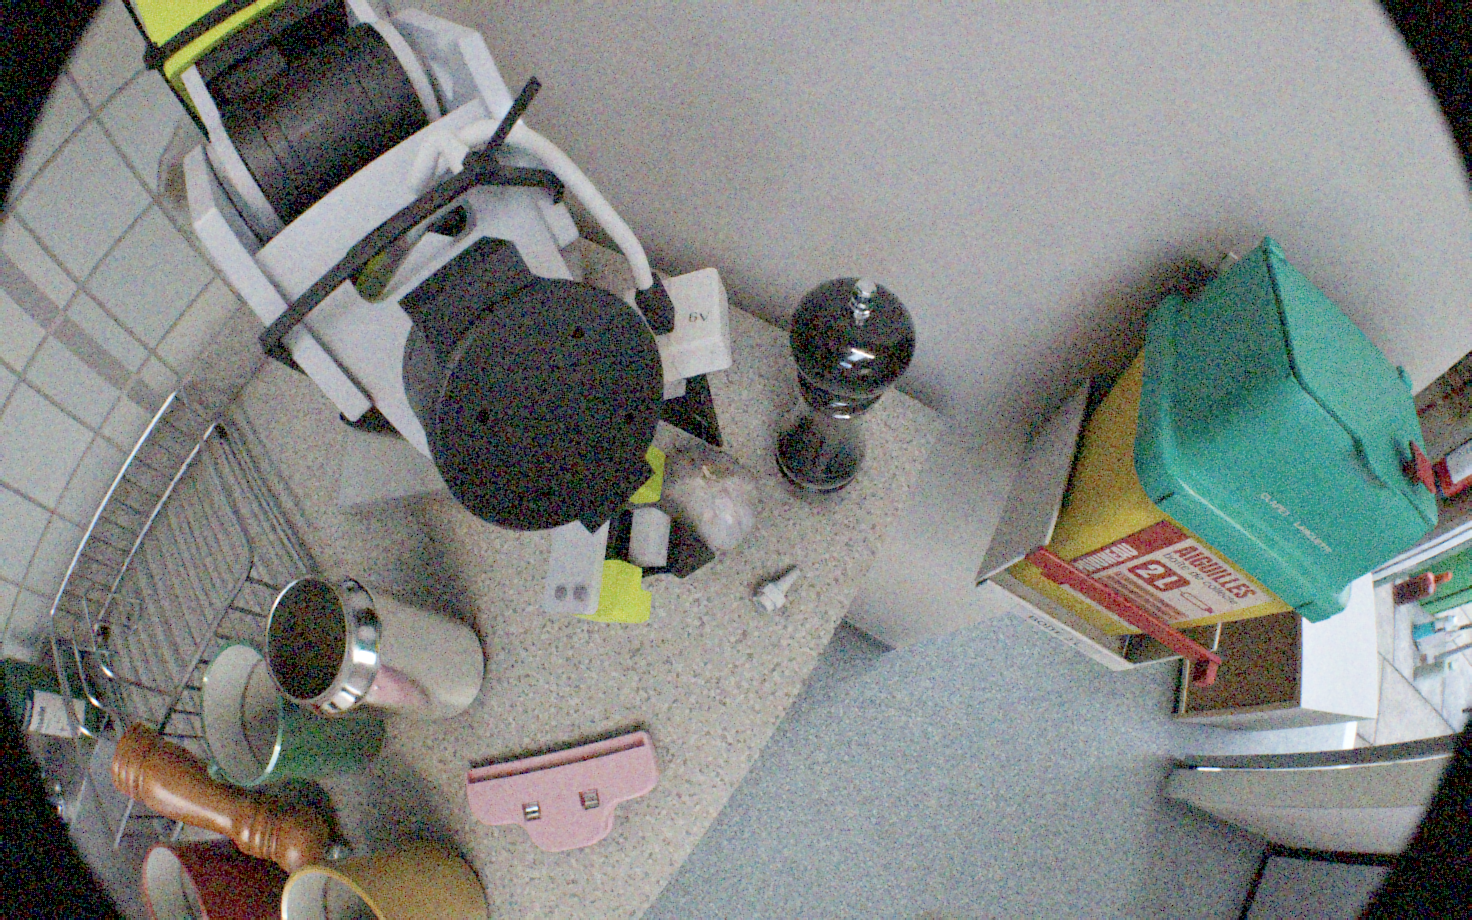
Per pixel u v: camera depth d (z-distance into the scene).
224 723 0.162
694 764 0.241
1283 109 0.091
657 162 0.324
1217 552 0.144
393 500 0.297
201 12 0.055
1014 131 0.180
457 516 0.305
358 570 0.284
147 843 0.211
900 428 0.334
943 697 1.039
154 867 0.100
